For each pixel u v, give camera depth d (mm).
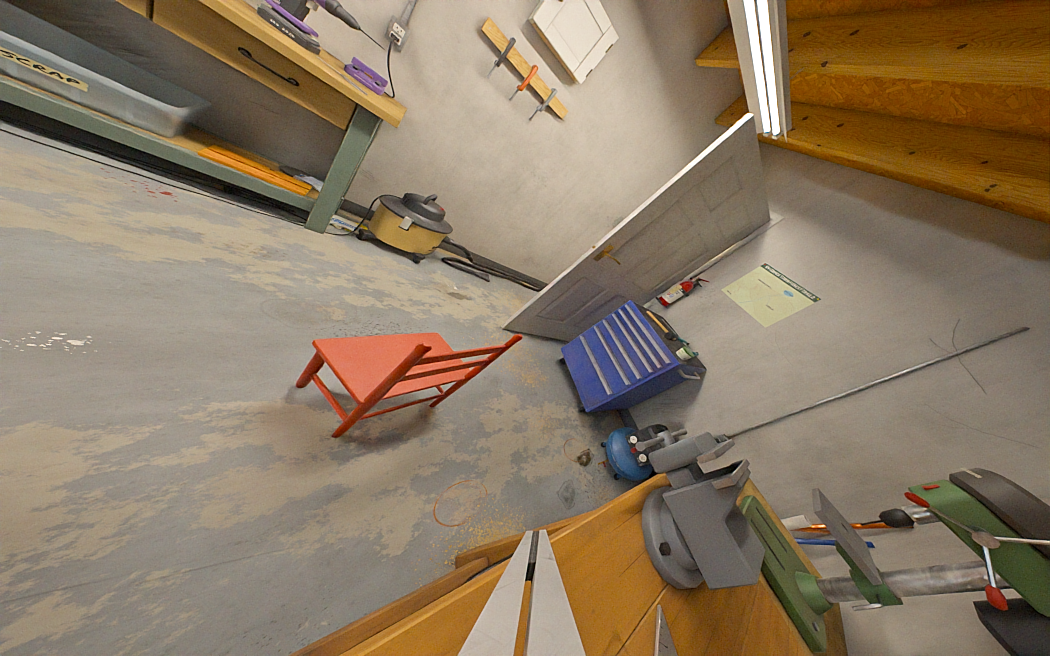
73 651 406
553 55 1278
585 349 1696
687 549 341
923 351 1138
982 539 469
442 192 1631
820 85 1289
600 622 246
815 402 1301
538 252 2288
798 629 546
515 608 91
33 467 481
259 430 699
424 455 914
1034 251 1045
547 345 1974
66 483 490
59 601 423
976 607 495
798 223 1625
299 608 556
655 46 1375
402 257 1588
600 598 261
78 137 905
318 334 965
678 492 370
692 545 340
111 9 850
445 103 1296
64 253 693
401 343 864
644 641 259
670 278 1934
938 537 878
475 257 2114
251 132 1169
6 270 614
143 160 993
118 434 560
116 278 724
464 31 1125
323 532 648
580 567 269
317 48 917
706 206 1412
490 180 1664
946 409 1050
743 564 304
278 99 1116
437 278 1668
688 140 1872
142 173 958
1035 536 445
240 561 549
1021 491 471
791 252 1595
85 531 472
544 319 1816
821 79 1261
